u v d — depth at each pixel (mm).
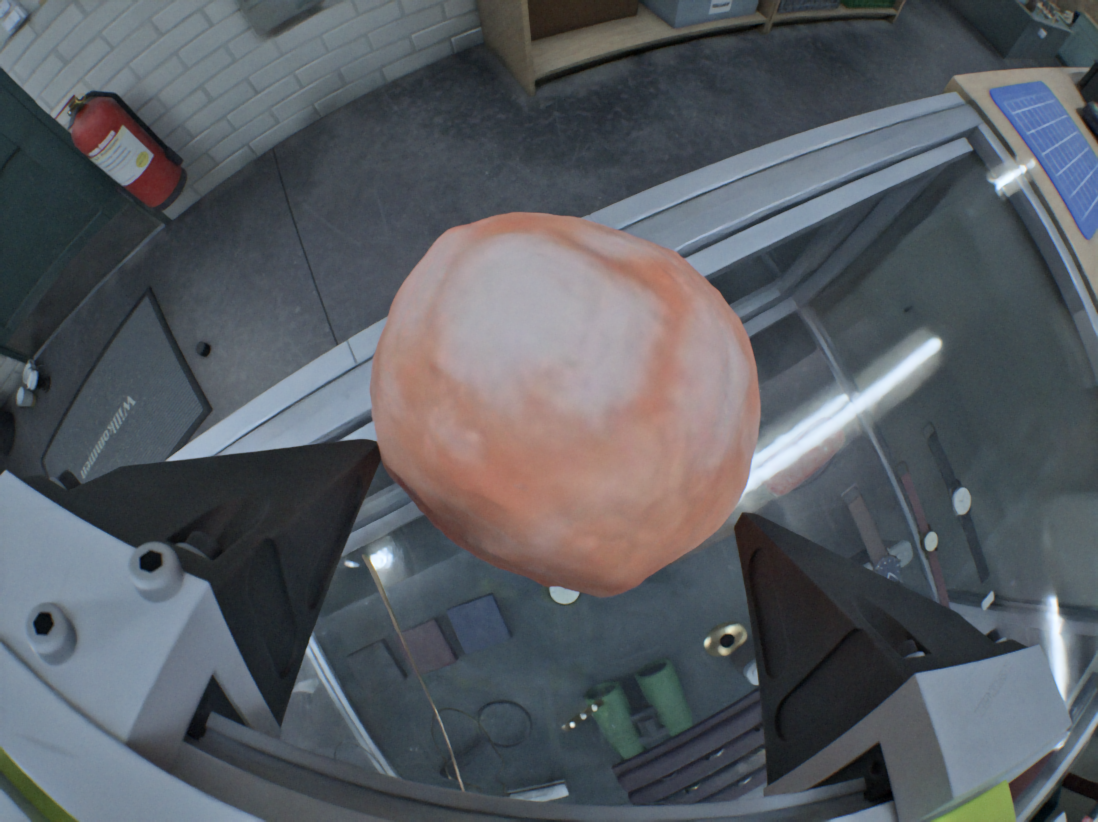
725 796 378
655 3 1271
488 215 1272
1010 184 263
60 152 797
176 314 1286
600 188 1271
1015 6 1029
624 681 661
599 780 628
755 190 253
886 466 684
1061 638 890
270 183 1353
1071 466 314
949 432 538
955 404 508
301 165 1357
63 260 1122
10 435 1241
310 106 1321
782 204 254
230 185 1370
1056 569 355
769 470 676
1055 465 343
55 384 1287
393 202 1299
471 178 1299
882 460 687
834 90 1331
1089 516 288
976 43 1449
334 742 1025
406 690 672
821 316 742
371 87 1387
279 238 1305
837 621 64
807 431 685
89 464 1208
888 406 665
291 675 64
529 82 1287
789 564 84
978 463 492
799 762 58
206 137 1169
